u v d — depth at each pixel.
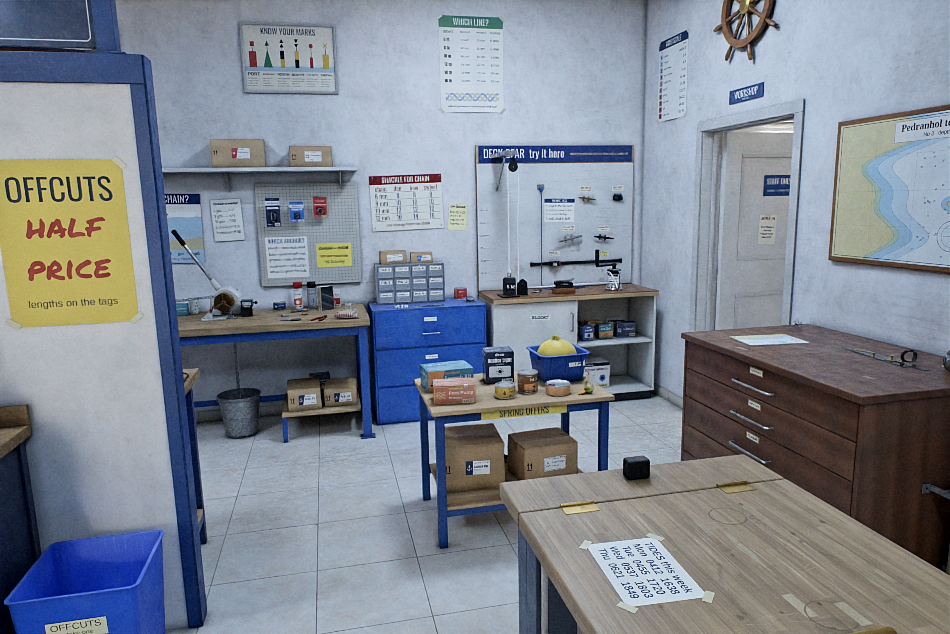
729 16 4.179
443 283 4.985
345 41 4.752
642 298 5.316
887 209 3.069
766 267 4.799
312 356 5.078
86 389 2.305
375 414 4.983
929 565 1.215
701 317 4.775
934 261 2.848
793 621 1.064
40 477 2.320
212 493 3.714
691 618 1.077
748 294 4.790
